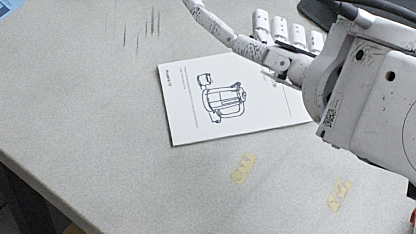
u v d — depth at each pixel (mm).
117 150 1030
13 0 1142
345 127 690
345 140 688
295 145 1025
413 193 650
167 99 1057
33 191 1414
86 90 1072
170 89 1064
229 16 1120
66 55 1098
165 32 1111
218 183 1004
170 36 1108
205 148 1027
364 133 660
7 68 1091
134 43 1104
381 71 660
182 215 986
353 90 691
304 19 1114
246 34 1105
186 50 1096
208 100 1055
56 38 1111
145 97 1064
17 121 1053
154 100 1062
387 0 1119
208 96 1057
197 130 1035
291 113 1042
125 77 1079
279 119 1038
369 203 986
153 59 1091
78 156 1027
